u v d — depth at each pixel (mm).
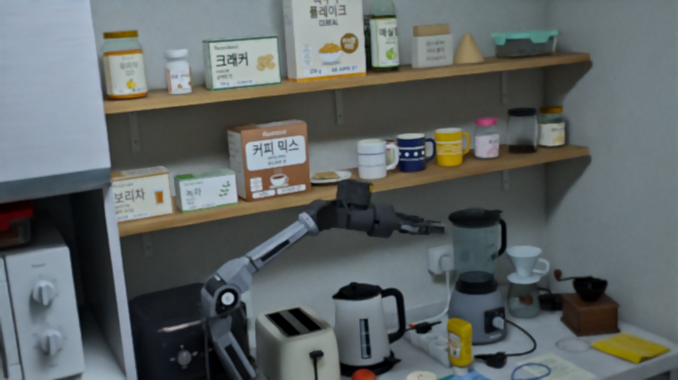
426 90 2358
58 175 1382
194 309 1836
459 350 2069
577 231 2517
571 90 2445
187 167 2076
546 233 2656
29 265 1449
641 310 2320
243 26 2077
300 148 1985
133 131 1993
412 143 2149
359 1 1990
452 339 2085
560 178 2551
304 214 1680
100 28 1920
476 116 2454
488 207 2536
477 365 2151
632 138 2252
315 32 1955
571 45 2415
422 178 2119
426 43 2147
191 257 2123
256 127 1938
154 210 1847
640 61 2183
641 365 2095
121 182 1802
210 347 1801
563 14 2426
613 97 2293
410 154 2157
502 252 2331
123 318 1494
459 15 2364
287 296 2271
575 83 2425
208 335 1632
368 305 2107
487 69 2151
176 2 1990
